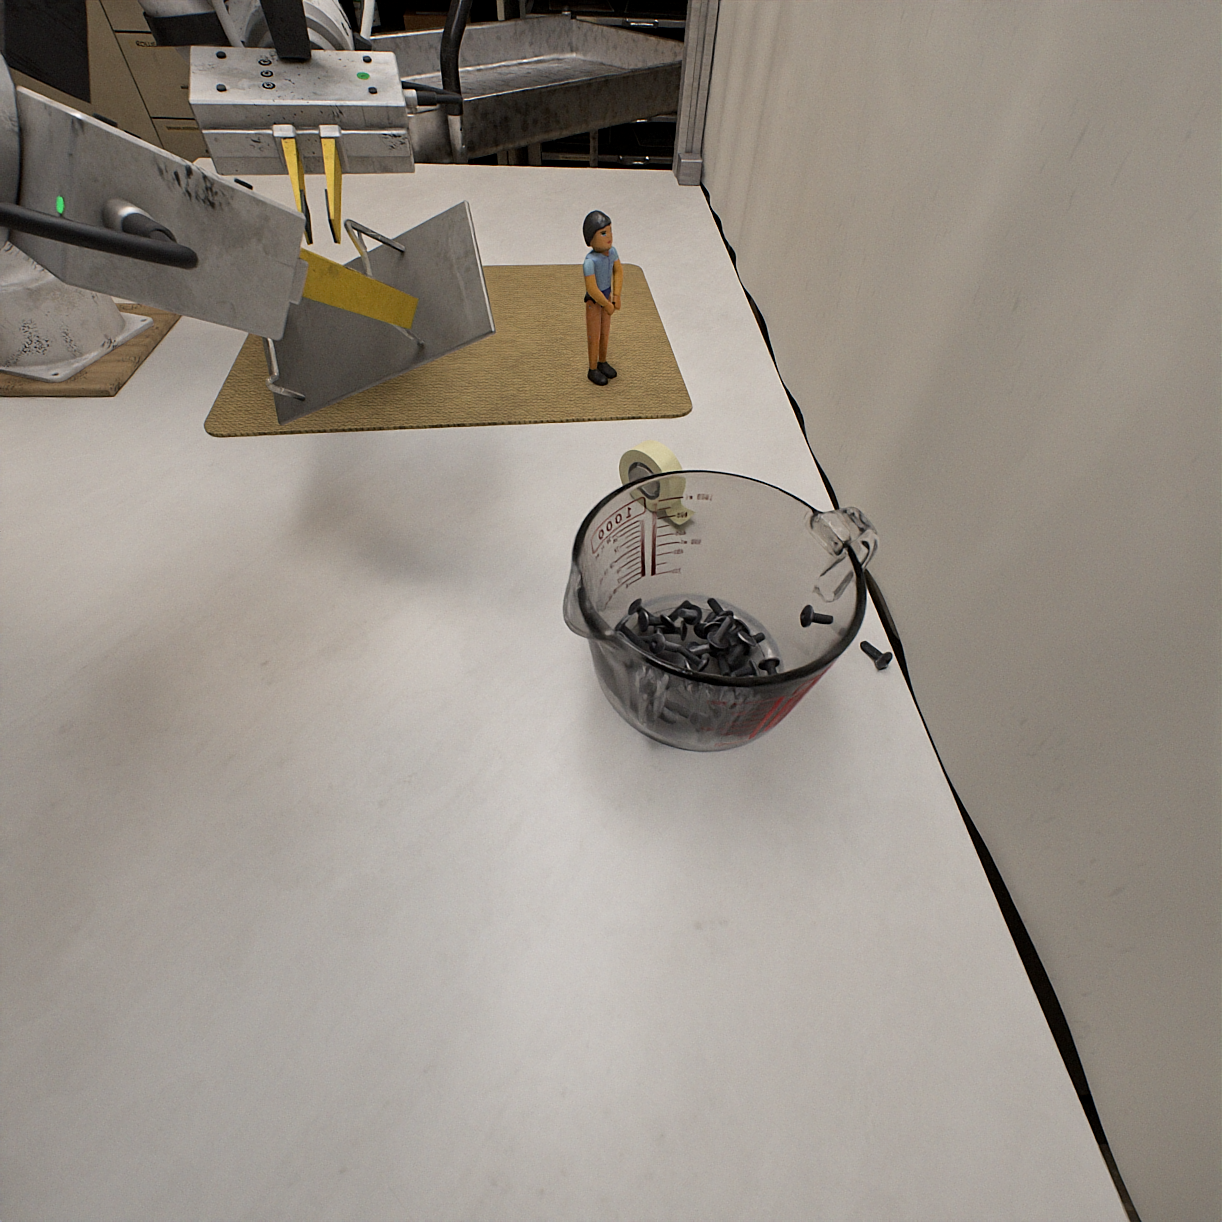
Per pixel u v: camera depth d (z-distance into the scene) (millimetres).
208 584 446
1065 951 293
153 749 364
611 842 339
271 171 450
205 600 436
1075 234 280
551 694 397
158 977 291
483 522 497
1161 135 239
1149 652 241
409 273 372
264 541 475
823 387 548
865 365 474
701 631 413
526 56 1694
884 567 457
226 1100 264
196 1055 273
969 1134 265
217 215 211
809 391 592
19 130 194
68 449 538
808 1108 269
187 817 339
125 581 445
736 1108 268
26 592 435
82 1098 262
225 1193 246
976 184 342
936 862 338
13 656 401
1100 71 260
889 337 440
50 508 490
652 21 1849
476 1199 247
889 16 428
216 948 300
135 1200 243
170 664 402
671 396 618
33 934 301
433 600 444
